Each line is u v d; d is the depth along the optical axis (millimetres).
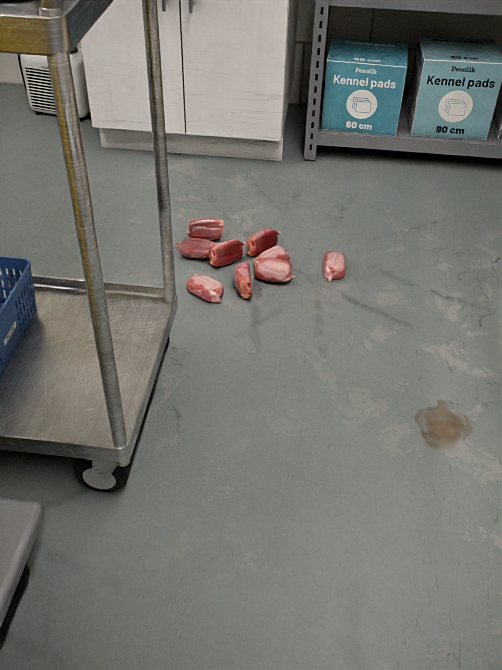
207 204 2111
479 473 1394
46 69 2389
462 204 2140
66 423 1271
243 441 1442
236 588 1205
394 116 2203
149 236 1980
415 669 1110
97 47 2075
